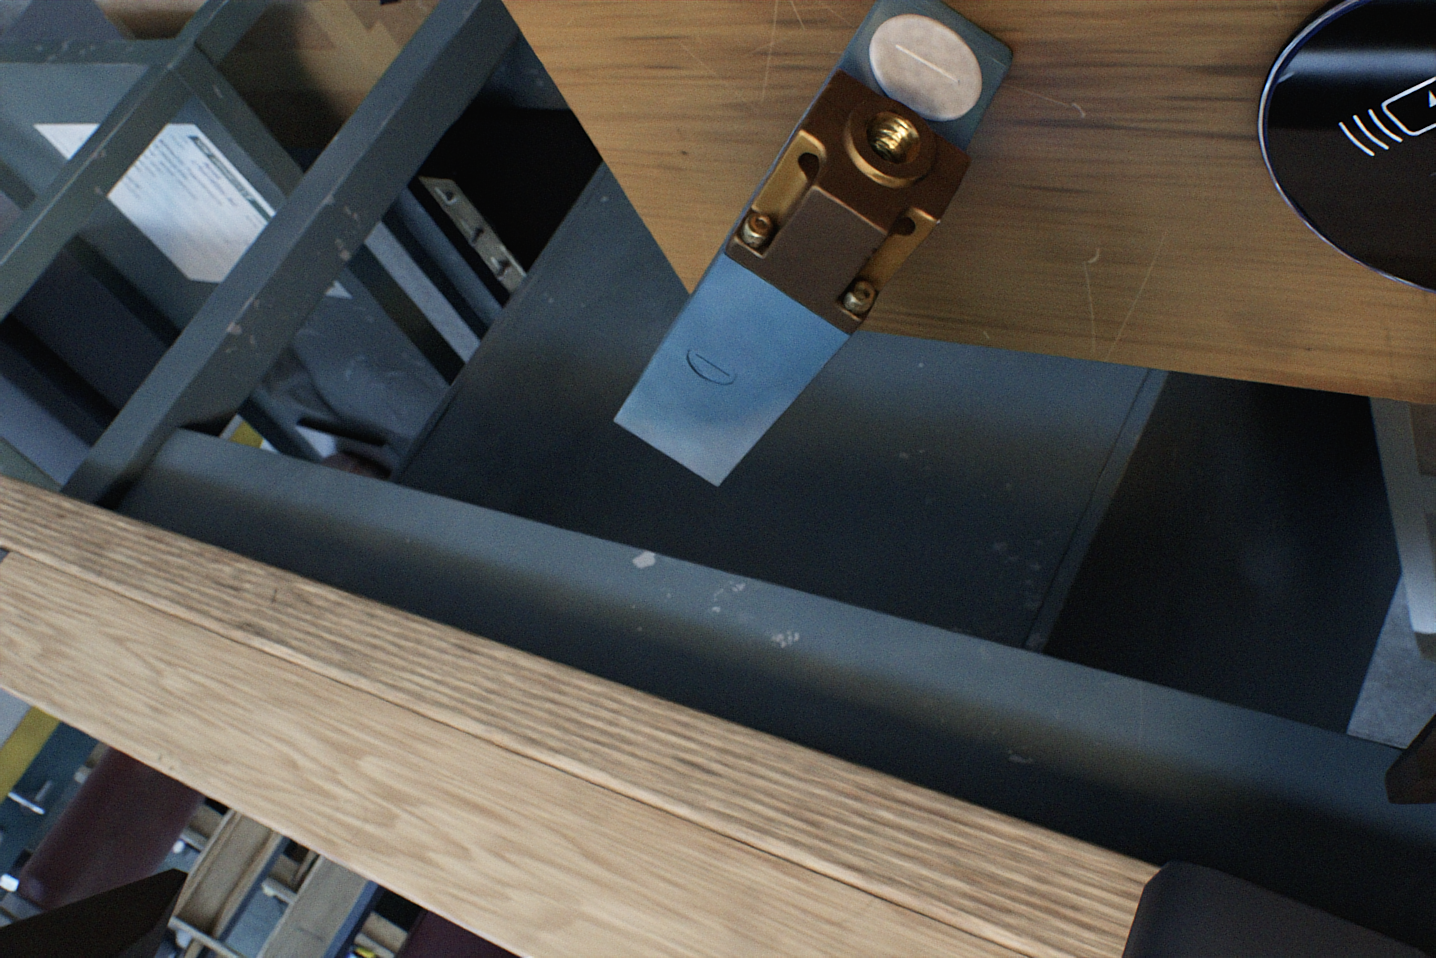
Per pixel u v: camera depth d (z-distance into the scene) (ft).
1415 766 1.026
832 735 1.950
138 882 0.437
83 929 0.388
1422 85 1.032
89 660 2.533
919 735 1.895
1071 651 2.593
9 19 8.076
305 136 4.982
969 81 1.187
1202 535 3.031
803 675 2.026
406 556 2.518
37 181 5.031
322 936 14.860
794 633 2.074
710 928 1.730
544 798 1.945
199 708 2.340
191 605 2.474
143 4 4.760
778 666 2.053
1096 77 1.206
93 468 3.027
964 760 1.847
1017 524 2.675
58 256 5.450
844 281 1.101
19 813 13.996
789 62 1.376
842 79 1.079
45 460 5.687
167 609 2.505
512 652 2.099
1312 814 1.628
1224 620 3.242
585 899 1.827
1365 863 1.575
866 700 1.959
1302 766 1.664
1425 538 3.613
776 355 1.214
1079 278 1.435
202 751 2.279
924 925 1.621
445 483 3.425
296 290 3.242
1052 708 1.837
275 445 6.084
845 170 1.049
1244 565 3.287
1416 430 3.297
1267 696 3.612
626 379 3.366
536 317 3.645
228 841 15.461
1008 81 1.259
